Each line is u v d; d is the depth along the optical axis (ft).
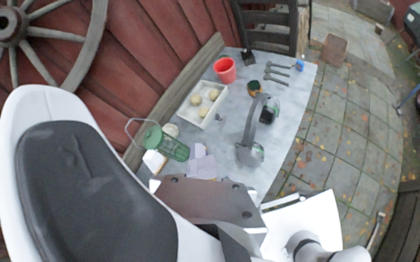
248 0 1.973
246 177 1.532
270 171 1.451
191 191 0.294
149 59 1.695
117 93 1.553
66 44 0.781
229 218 0.215
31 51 0.394
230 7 2.300
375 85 2.914
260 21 2.303
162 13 1.466
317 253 0.739
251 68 2.143
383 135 2.354
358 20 4.025
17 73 0.341
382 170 2.065
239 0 2.071
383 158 2.157
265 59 2.111
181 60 2.114
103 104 1.456
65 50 0.805
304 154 3.615
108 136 1.668
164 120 2.280
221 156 1.756
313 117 3.884
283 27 2.477
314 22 5.421
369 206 1.964
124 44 1.334
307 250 0.895
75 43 0.865
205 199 0.269
